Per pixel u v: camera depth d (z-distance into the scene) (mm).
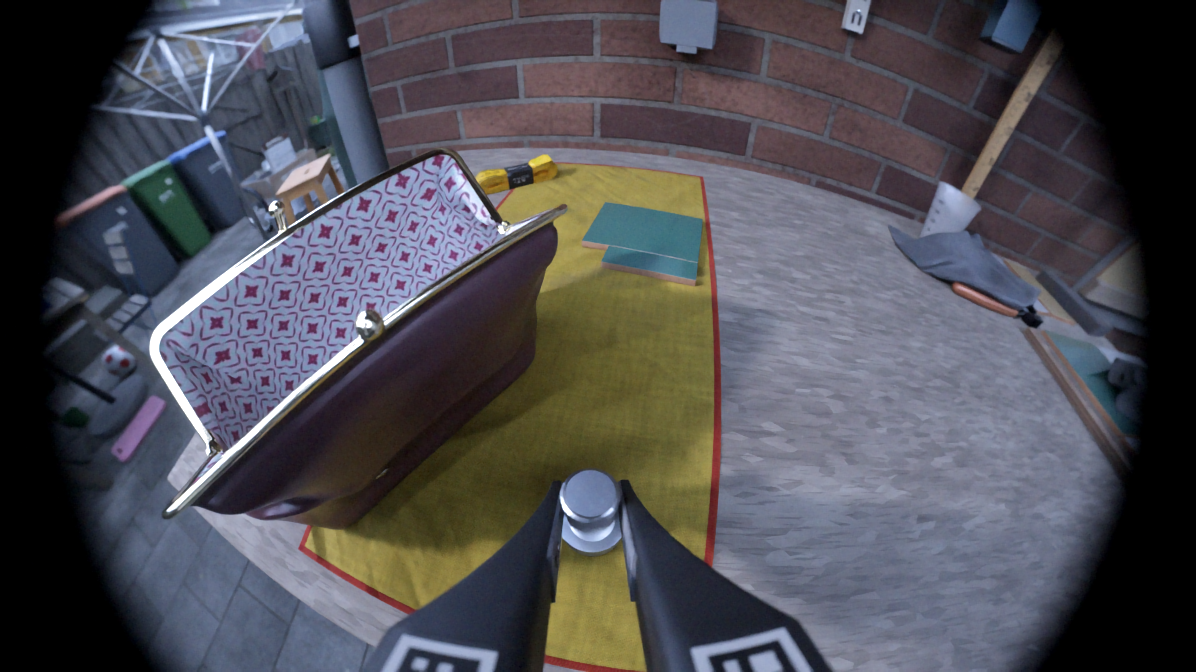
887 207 413
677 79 374
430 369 123
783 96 352
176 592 543
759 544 147
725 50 327
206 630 501
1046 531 109
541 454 184
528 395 208
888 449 173
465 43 365
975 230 368
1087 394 159
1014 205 307
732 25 299
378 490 154
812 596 124
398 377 112
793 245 319
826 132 368
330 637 601
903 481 157
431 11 324
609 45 354
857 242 335
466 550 147
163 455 862
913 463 164
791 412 198
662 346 232
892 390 203
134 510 672
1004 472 144
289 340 151
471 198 183
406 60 384
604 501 106
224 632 516
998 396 188
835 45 275
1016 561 104
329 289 162
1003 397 187
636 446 187
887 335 239
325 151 3567
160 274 1757
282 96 3047
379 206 159
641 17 317
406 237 187
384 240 175
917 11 203
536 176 390
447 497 165
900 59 253
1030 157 249
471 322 130
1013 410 176
